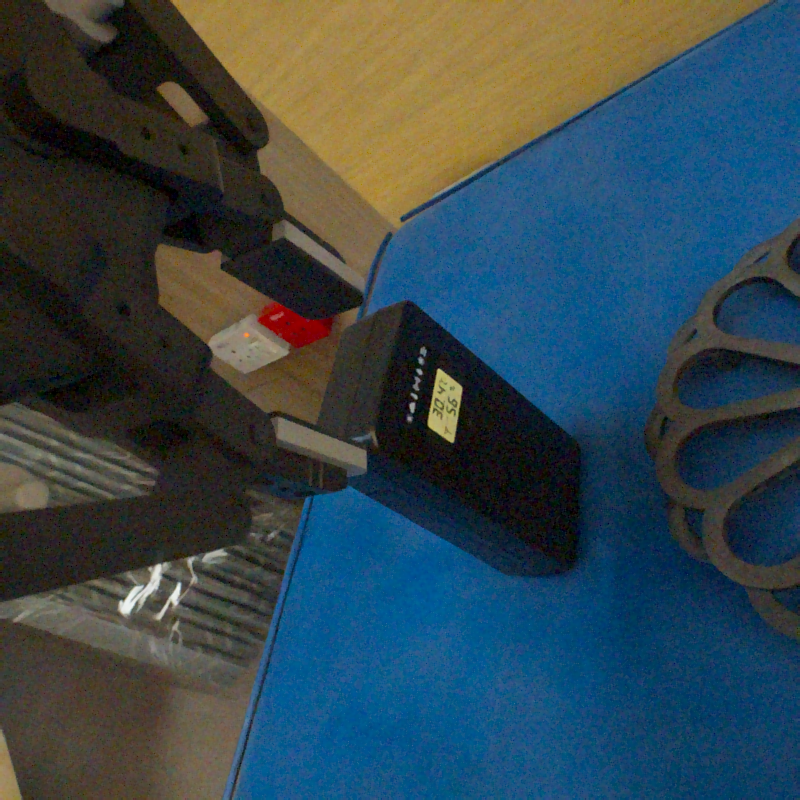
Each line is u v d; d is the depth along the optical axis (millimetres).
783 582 204
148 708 1853
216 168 141
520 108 538
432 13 486
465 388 248
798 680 205
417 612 325
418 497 232
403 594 337
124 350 112
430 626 315
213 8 513
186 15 522
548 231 410
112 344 111
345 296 192
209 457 136
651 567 255
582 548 279
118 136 119
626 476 283
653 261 336
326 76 545
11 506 98
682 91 384
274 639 411
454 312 437
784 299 275
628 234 358
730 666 220
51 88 107
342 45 520
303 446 156
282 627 399
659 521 262
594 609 262
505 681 273
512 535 249
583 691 249
